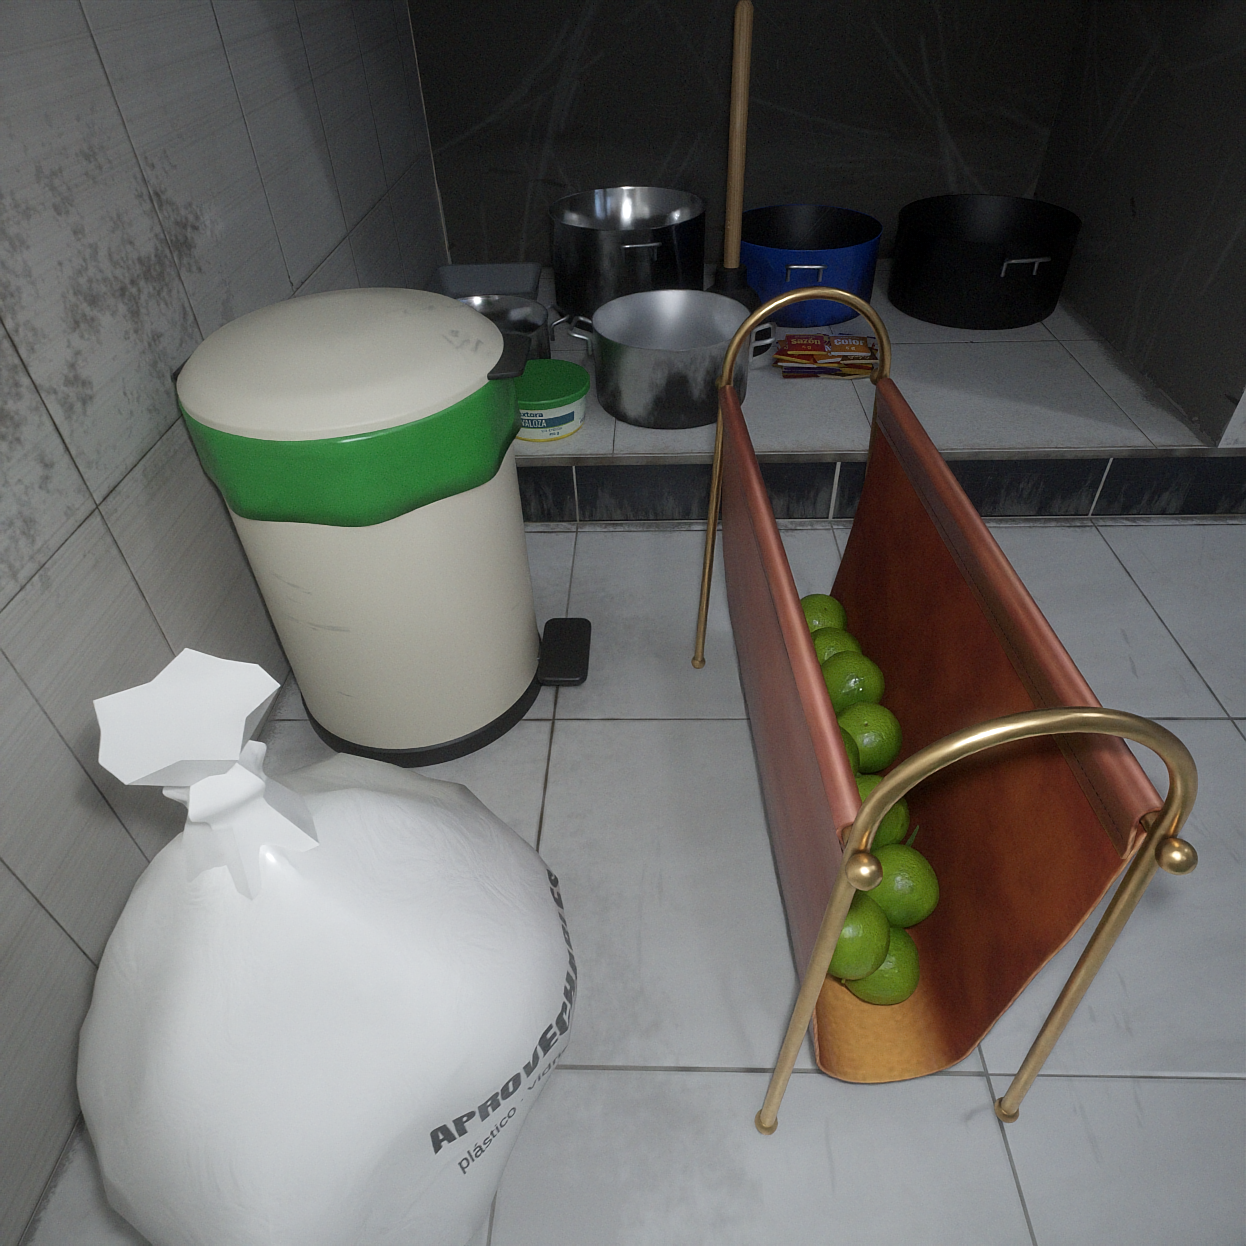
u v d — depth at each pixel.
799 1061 0.588
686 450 1.050
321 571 0.652
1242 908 0.665
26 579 0.530
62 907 0.560
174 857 0.384
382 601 0.672
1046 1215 0.516
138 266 0.646
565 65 1.396
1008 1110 0.544
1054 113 1.420
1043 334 1.285
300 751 0.822
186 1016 0.365
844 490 1.066
